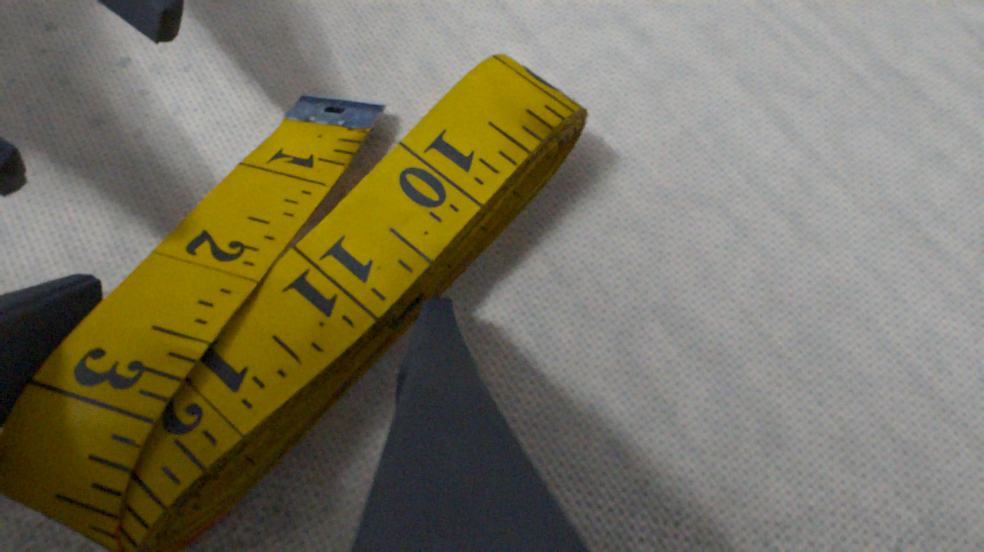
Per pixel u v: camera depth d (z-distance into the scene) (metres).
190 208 0.126
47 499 0.084
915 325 0.123
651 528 0.106
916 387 0.118
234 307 0.096
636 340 0.119
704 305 0.123
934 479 0.111
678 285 0.124
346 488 0.106
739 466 0.111
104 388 0.086
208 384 0.091
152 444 0.085
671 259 0.126
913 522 0.108
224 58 0.141
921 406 0.117
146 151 0.130
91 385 0.086
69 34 0.141
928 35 0.154
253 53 0.142
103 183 0.127
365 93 0.139
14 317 0.087
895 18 0.156
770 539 0.106
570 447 0.110
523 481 0.053
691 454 0.111
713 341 0.120
